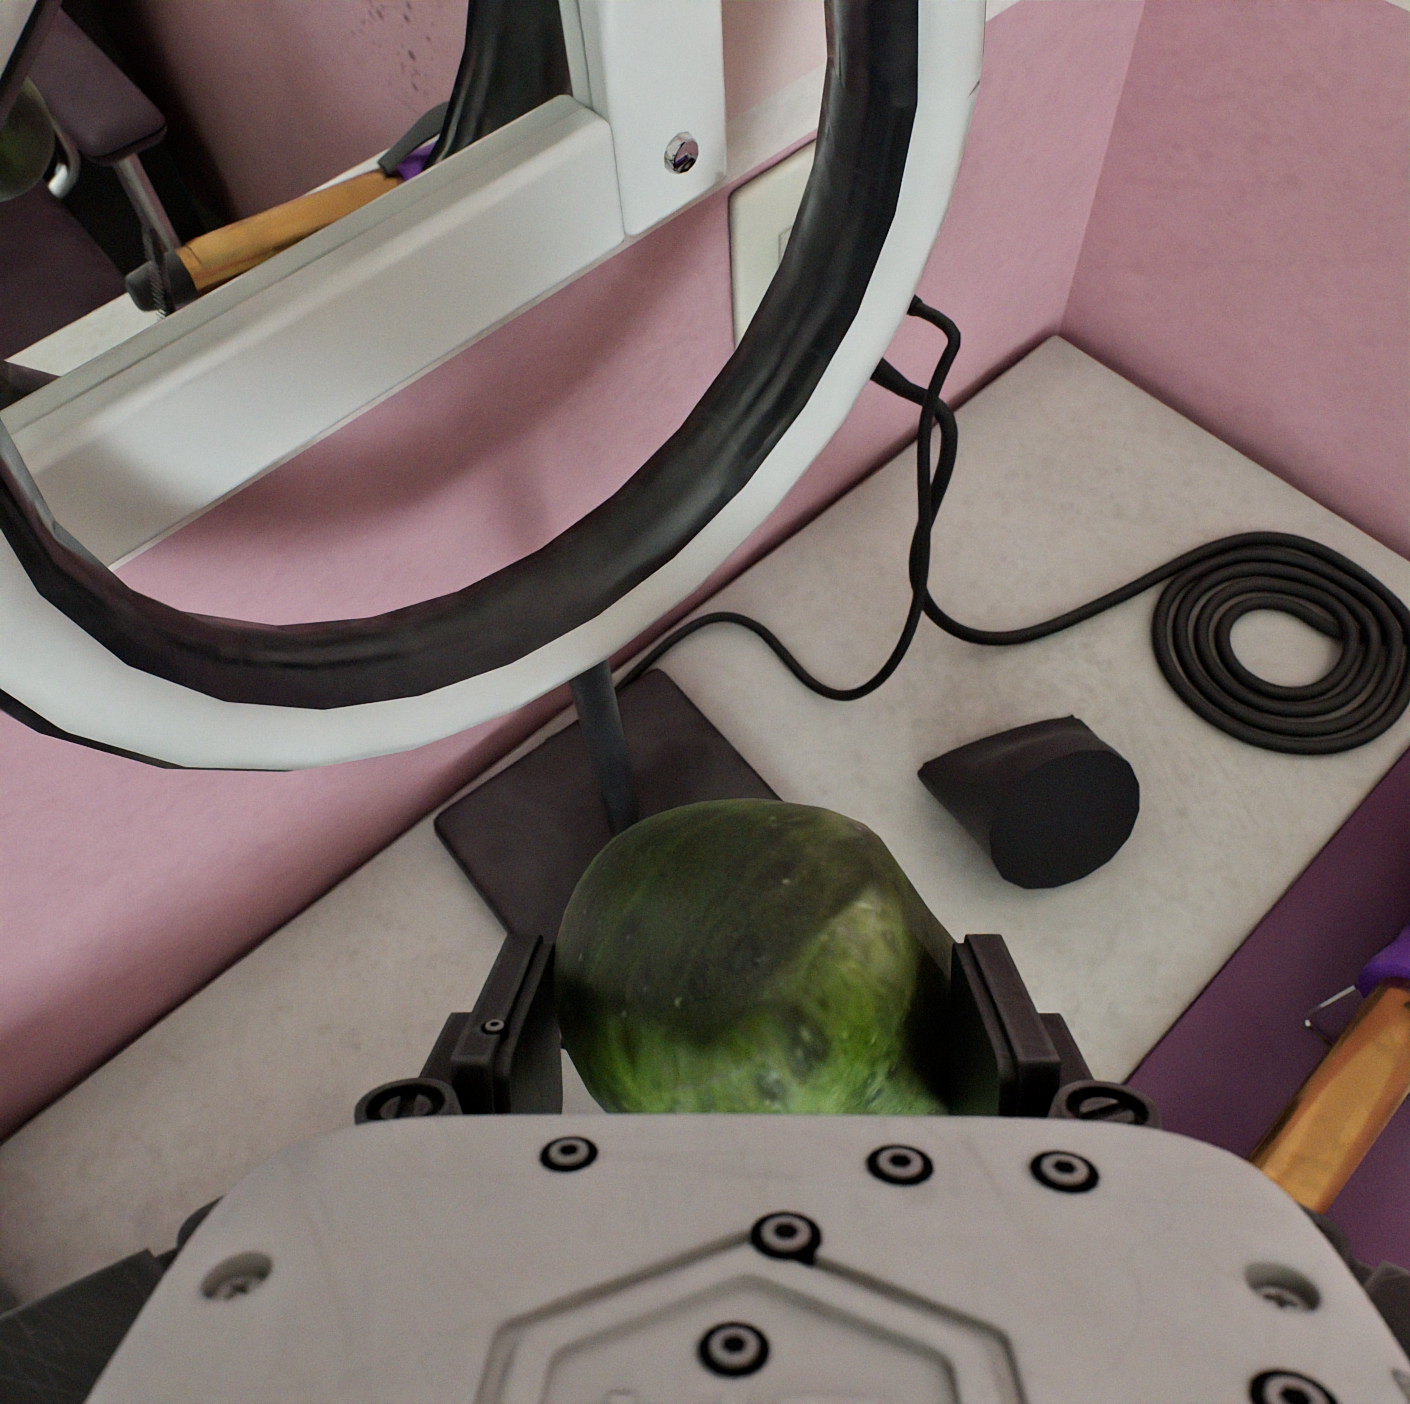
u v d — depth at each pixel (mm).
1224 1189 106
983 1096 162
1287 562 555
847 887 167
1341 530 568
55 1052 457
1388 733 514
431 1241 100
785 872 166
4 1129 466
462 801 503
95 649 232
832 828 174
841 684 539
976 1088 167
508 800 502
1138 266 597
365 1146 114
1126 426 607
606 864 178
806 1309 93
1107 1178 107
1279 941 467
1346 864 481
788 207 426
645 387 445
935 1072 188
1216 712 515
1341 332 535
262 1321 93
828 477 589
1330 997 440
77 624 228
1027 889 477
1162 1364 87
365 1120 143
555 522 460
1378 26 448
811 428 336
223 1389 87
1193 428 604
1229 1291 94
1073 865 477
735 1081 160
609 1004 166
